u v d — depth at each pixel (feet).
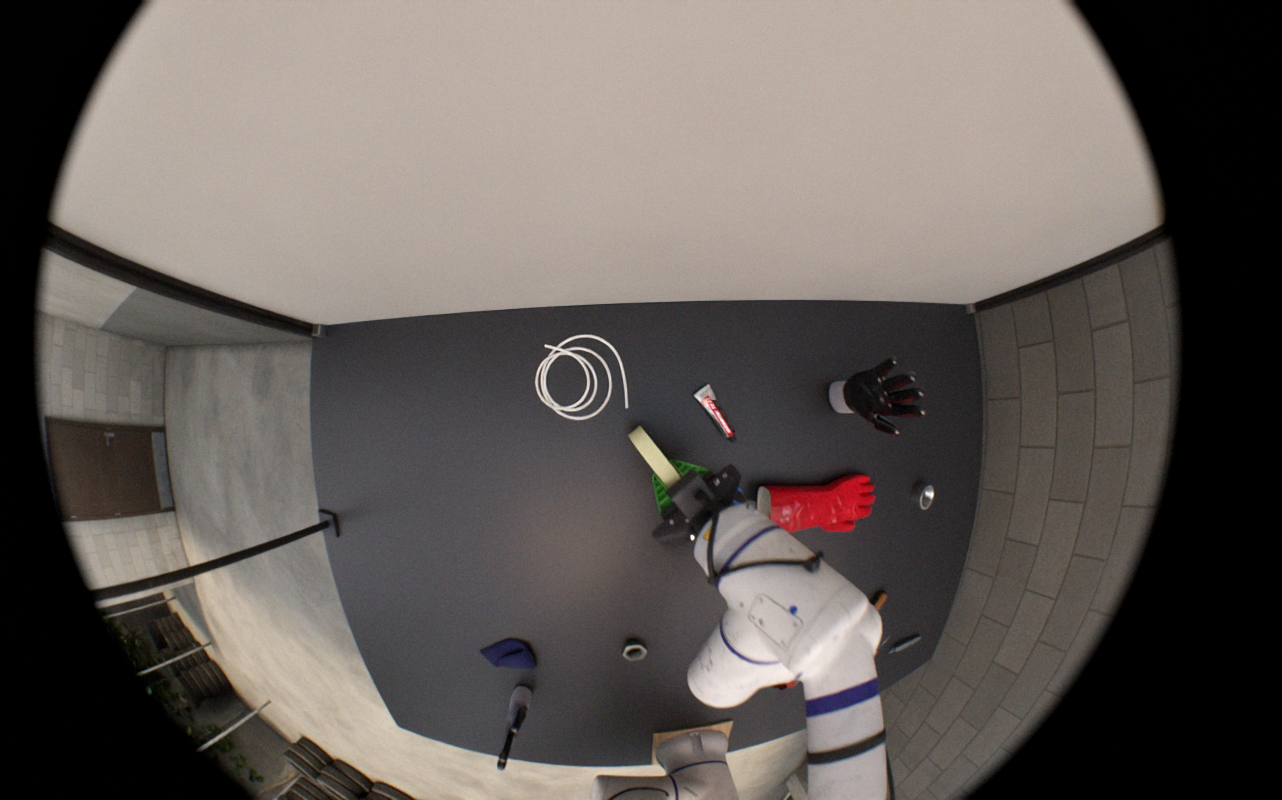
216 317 2.613
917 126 0.446
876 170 0.654
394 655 1.603
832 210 0.904
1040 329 1.637
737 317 2.014
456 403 1.947
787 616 0.645
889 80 0.360
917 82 0.330
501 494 1.860
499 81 0.467
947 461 1.806
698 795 0.739
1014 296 1.403
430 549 1.792
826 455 1.867
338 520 1.803
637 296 1.900
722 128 0.612
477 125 0.572
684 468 1.545
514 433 1.918
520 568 1.781
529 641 1.683
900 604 1.603
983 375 2.702
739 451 1.888
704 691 0.797
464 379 1.970
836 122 0.526
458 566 1.776
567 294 1.806
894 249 1.133
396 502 1.841
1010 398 2.145
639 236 1.156
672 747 1.325
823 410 1.914
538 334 2.008
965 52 0.191
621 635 1.694
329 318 1.867
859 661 0.631
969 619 1.626
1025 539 1.281
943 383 1.916
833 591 0.631
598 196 0.894
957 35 0.170
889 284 1.627
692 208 0.965
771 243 1.196
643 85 0.504
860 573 1.702
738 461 1.878
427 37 0.333
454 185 0.768
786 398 1.932
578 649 1.674
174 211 0.355
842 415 1.905
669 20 0.357
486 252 1.206
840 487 1.698
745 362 1.970
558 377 1.968
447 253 1.173
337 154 0.532
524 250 1.221
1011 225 0.650
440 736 1.409
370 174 0.640
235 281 0.968
